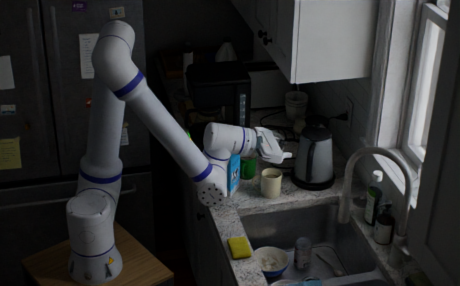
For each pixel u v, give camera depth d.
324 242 2.915
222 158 2.565
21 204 3.212
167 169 4.147
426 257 1.713
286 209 2.793
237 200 2.780
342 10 2.516
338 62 2.619
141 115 2.336
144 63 3.075
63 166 3.231
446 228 1.617
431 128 1.619
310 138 2.761
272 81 3.344
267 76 3.329
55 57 2.898
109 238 2.531
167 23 3.843
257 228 2.804
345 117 2.944
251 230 2.802
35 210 3.312
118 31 2.345
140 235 3.529
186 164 2.430
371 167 2.789
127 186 3.368
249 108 3.007
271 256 2.822
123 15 2.939
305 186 2.836
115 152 2.577
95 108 2.471
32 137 3.121
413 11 2.474
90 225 2.451
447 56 1.512
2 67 2.922
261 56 3.634
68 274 2.605
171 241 4.012
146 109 2.321
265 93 3.368
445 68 1.526
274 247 2.814
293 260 2.850
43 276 2.592
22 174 3.201
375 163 2.697
